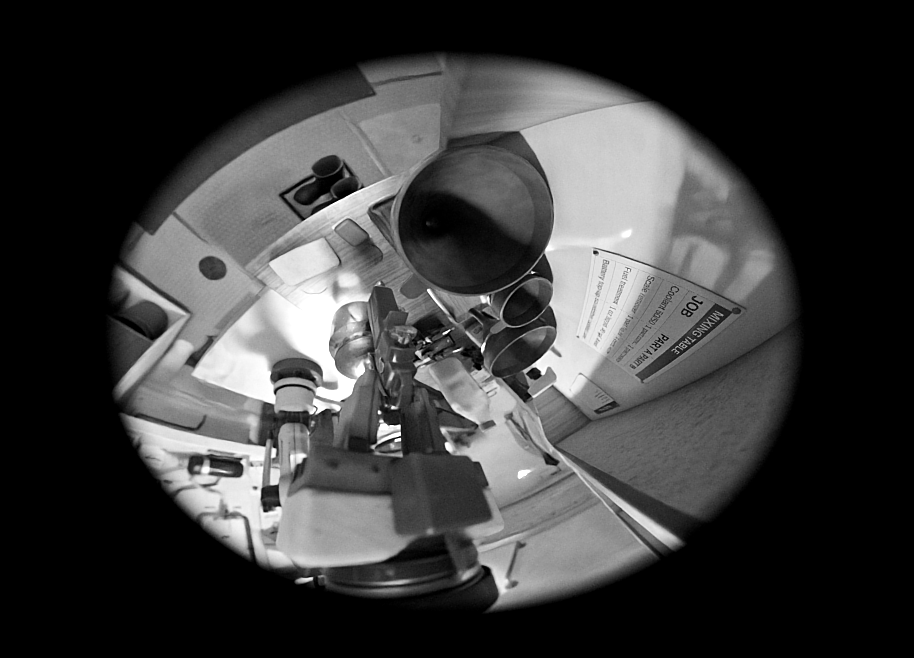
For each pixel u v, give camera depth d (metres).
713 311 0.080
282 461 0.209
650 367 0.172
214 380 0.360
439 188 0.143
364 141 0.587
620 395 0.268
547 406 0.567
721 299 0.071
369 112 0.468
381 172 0.753
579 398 0.463
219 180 0.397
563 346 0.355
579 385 0.403
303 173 0.591
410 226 0.160
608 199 0.098
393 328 0.146
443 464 0.062
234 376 0.391
